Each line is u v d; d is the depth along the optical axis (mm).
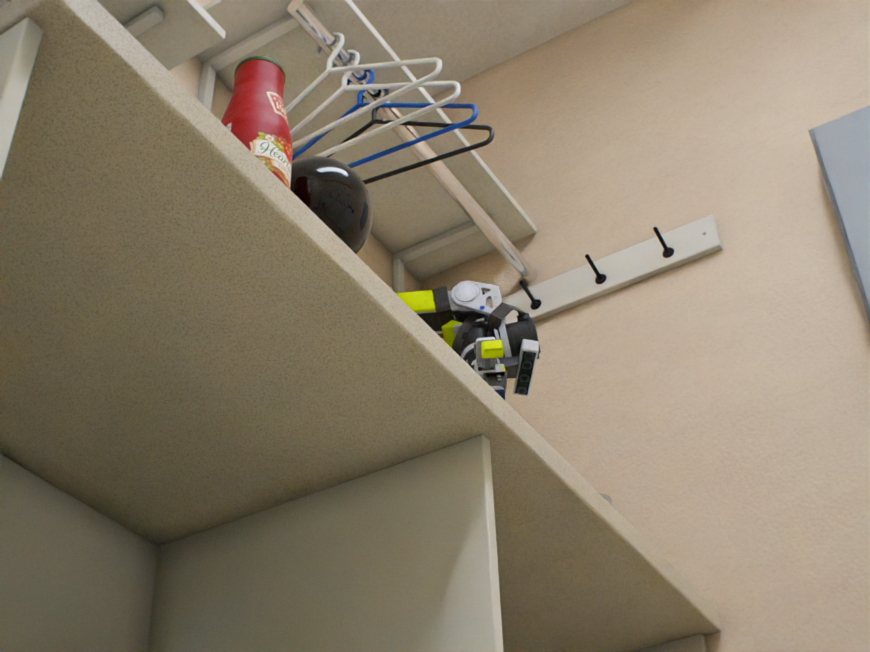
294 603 1390
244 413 1320
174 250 1099
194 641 1446
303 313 1181
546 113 2732
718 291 2216
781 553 1887
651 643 1887
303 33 2093
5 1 1614
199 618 1461
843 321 2037
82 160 1002
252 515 1502
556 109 2720
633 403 2194
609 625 1822
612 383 2243
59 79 928
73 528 1441
